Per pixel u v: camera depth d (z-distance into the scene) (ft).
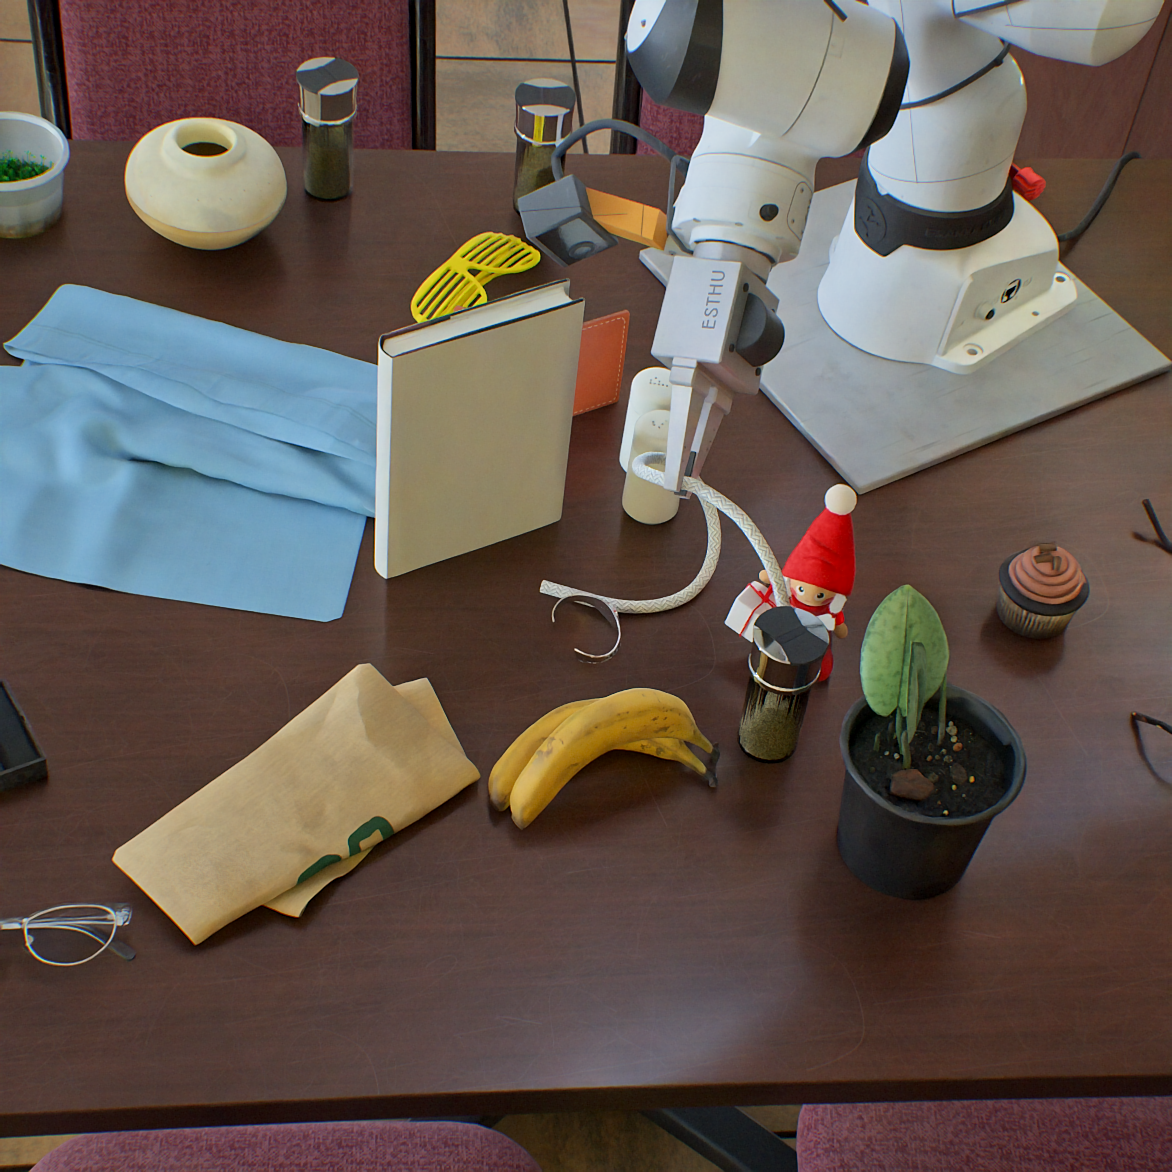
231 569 5.272
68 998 4.461
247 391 5.605
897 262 5.798
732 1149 6.918
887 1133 5.446
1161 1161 5.460
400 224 6.220
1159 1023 4.655
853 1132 5.453
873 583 5.442
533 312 4.942
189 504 5.404
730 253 4.909
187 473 5.475
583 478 5.601
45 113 7.280
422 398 4.921
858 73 4.622
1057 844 4.947
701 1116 6.975
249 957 4.560
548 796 4.791
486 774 4.933
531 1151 7.042
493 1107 4.440
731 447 5.727
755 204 4.866
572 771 4.792
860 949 4.708
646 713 4.813
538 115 6.001
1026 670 5.292
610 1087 4.433
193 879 4.580
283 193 5.990
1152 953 4.772
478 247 6.063
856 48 4.617
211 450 5.460
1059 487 5.732
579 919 4.694
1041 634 5.348
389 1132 5.357
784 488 5.642
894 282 5.838
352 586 5.280
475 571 5.350
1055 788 5.055
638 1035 4.517
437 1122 5.419
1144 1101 5.586
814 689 5.191
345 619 5.207
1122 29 5.121
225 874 4.594
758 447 5.736
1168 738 5.187
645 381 5.443
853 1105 5.503
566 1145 7.067
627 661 5.198
